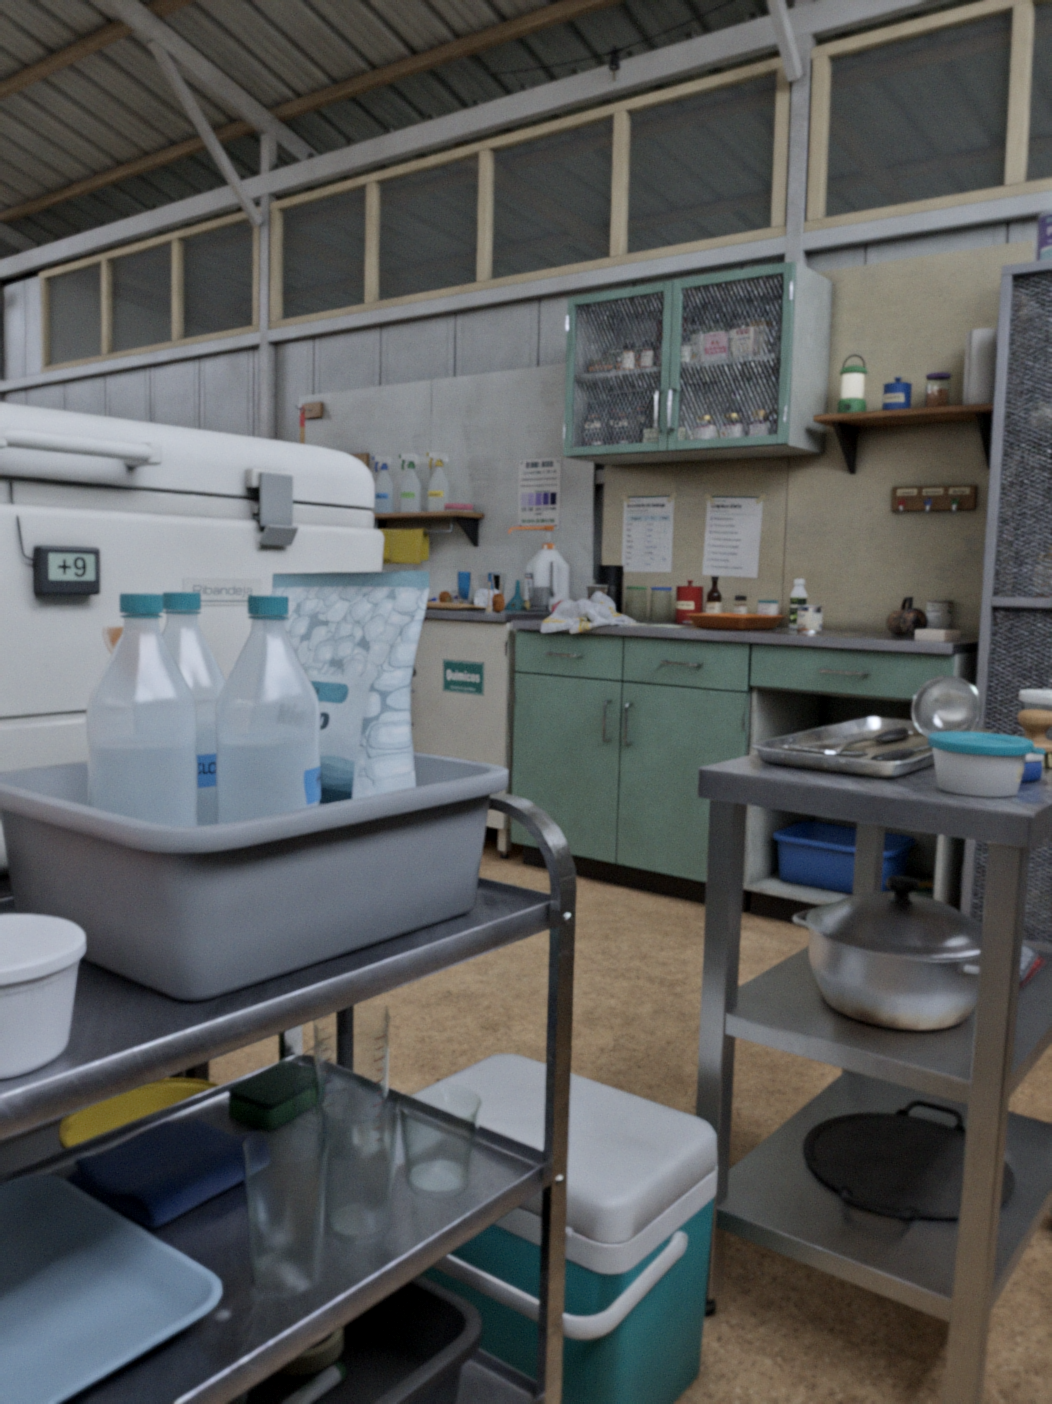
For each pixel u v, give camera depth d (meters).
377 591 1.061
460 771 1.110
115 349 7.091
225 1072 2.281
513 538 4.531
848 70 3.986
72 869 0.892
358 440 5.039
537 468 4.430
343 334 5.141
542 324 4.444
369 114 5.305
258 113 5.242
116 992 0.851
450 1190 1.078
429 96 5.047
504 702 3.977
